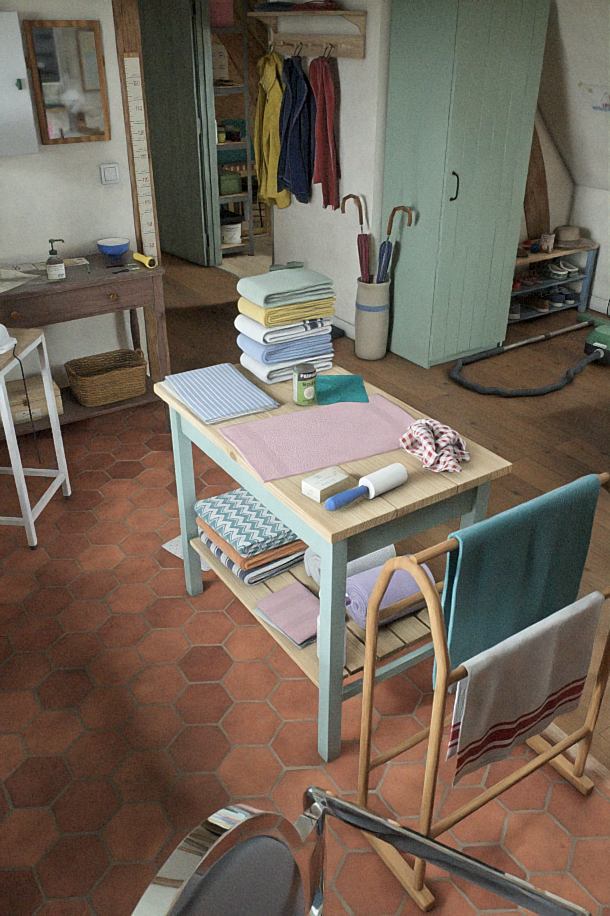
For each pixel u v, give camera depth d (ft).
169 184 20.372
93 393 11.690
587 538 5.544
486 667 4.828
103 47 10.583
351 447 6.457
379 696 7.437
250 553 7.511
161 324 11.380
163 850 6.060
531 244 15.972
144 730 7.085
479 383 13.845
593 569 9.152
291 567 7.895
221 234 21.212
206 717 7.216
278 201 16.252
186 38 17.890
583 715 7.230
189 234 20.417
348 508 5.676
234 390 7.344
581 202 16.896
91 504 10.399
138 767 6.734
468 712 4.926
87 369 12.071
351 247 15.033
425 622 7.196
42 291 10.138
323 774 6.669
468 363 14.566
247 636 8.165
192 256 20.647
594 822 6.266
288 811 6.357
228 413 6.906
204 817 6.310
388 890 5.778
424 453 6.184
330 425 6.809
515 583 5.235
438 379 14.002
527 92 12.909
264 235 23.310
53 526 9.947
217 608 8.554
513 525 4.942
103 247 11.255
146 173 11.566
